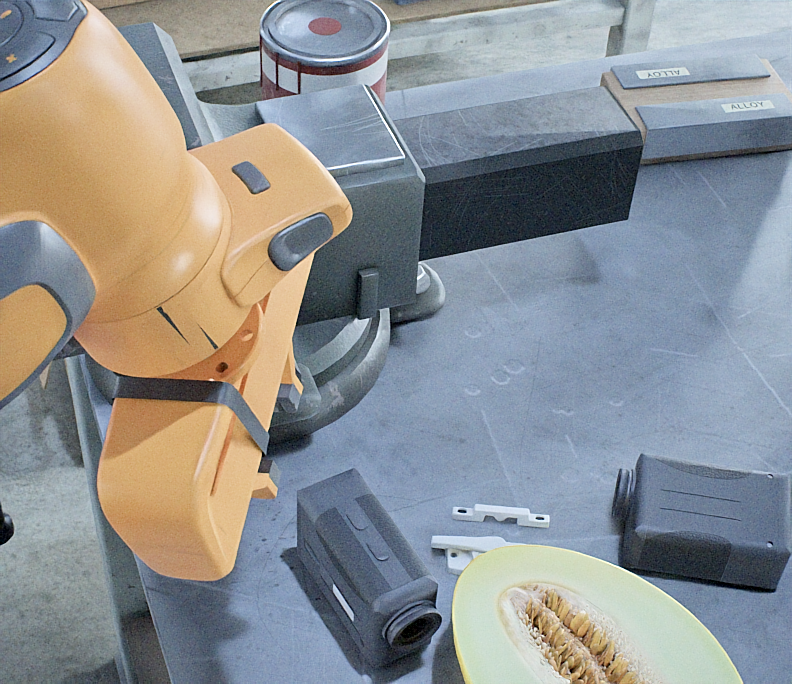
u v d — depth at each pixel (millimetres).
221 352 654
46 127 487
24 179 496
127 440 632
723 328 1142
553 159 1041
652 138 1258
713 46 1431
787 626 943
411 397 1074
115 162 513
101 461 630
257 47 2861
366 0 1211
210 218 577
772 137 1292
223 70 2452
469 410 1067
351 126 1000
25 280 502
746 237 1223
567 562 886
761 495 963
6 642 1867
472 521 995
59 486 2058
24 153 489
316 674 902
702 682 828
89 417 1408
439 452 1037
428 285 1134
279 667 905
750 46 1436
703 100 1285
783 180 1282
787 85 1390
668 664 837
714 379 1102
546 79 1372
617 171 1072
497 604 862
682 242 1214
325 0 1213
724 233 1225
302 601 941
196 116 904
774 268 1196
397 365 1096
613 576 880
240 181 615
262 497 738
